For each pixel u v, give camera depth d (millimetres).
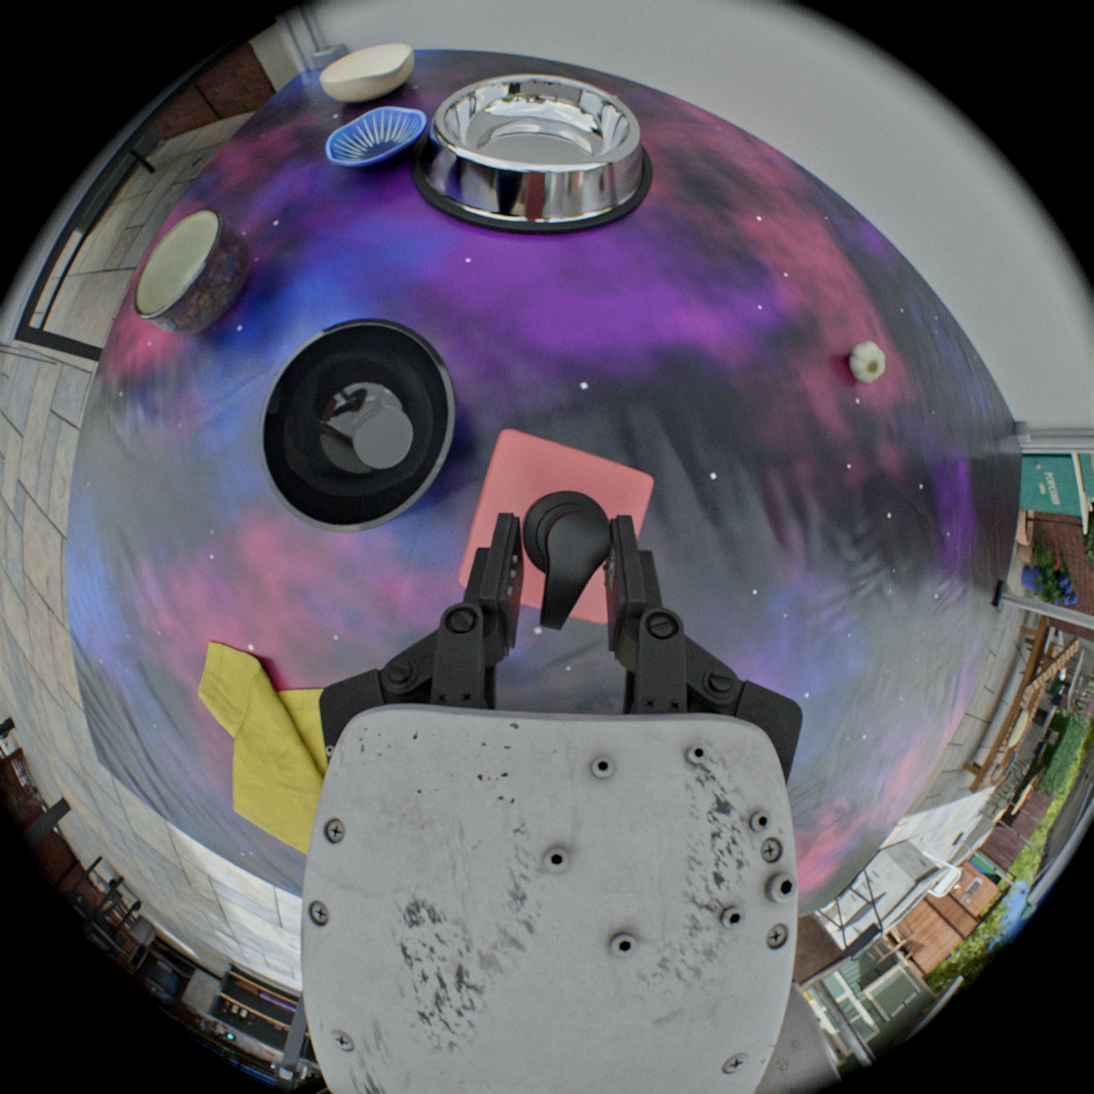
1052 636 2138
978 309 257
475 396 276
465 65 198
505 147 225
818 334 298
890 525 339
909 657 377
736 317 287
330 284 245
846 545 333
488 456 284
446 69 197
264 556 273
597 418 289
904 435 327
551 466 164
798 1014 119
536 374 279
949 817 2075
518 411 281
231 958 1315
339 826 52
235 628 277
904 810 466
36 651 794
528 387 280
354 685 90
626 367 285
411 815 54
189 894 1148
